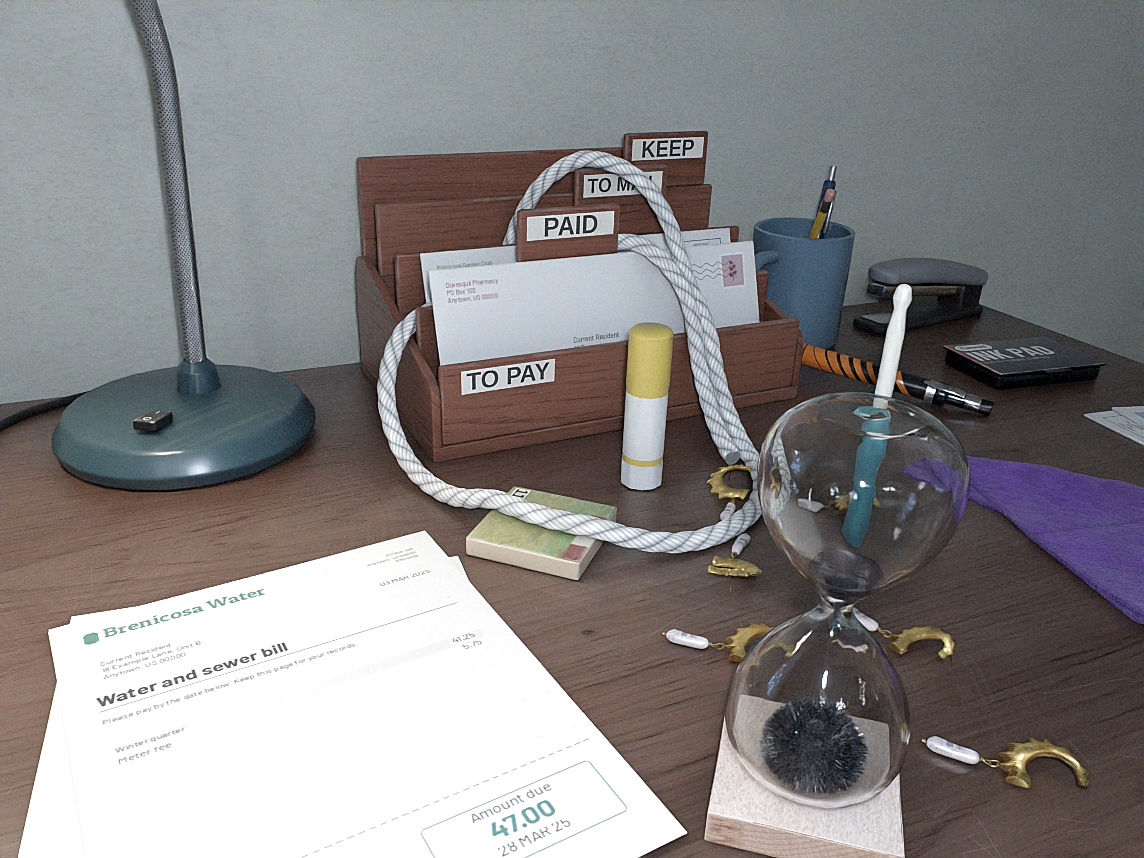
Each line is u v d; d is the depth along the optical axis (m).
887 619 0.448
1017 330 0.860
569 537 0.485
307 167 0.683
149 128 0.633
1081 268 1.065
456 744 0.361
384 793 0.338
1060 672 0.417
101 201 0.638
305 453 0.588
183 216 0.568
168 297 0.680
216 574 0.465
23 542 0.486
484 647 0.415
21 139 0.606
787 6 0.788
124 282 0.664
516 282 0.597
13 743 0.359
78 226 0.639
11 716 0.372
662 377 0.528
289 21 0.641
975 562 0.497
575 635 0.429
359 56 0.668
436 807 0.333
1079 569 0.485
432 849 0.317
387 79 0.682
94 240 0.646
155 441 0.541
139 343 0.684
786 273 0.759
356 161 0.696
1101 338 1.129
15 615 0.430
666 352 0.523
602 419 0.626
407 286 0.615
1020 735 0.380
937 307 0.891
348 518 0.518
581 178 0.640
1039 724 0.386
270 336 0.721
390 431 0.565
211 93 0.639
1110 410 0.693
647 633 0.432
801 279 0.757
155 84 0.543
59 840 0.318
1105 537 0.512
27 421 0.618
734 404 0.672
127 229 0.652
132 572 0.464
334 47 0.659
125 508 0.520
